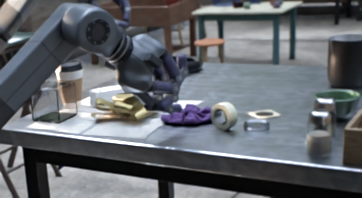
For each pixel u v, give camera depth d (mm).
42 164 1573
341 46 1558
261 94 1609
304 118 1398
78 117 1560
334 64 1583
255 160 1202
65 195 3503
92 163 1466
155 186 3512
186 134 1367
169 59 1290
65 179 3726
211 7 6188
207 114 1427
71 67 1597
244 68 1889
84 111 1606
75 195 3491
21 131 1501
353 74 1567
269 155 1208
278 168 1182
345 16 8025
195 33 6605
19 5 1950
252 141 1290
